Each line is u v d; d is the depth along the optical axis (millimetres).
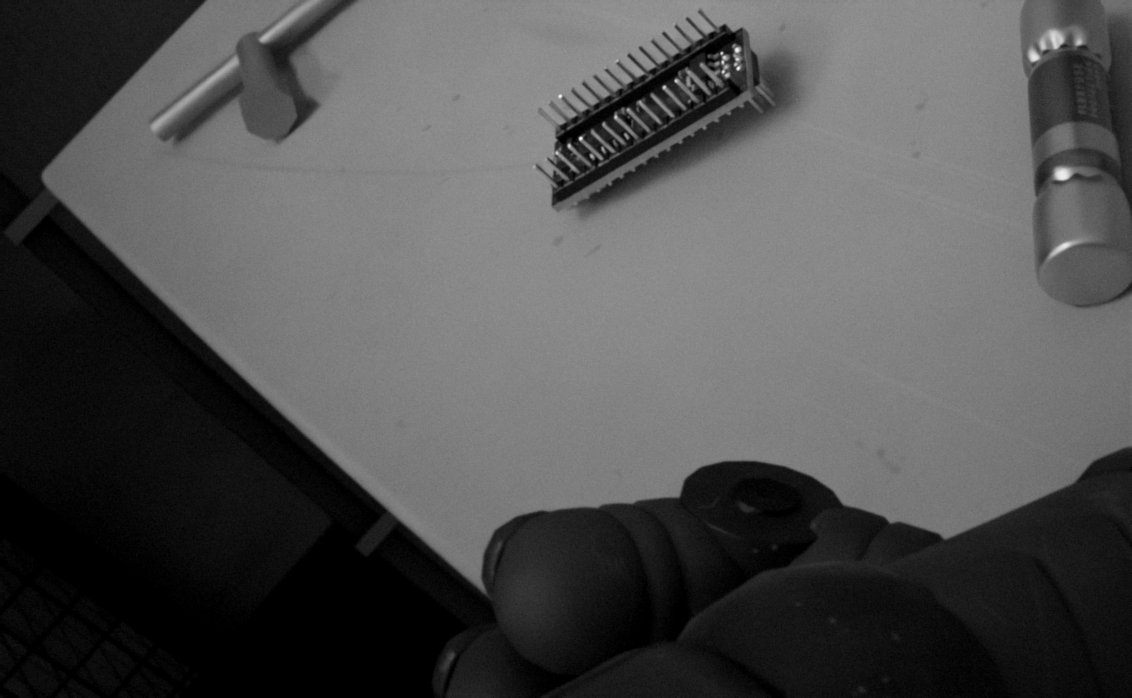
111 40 971
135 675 1143
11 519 1019
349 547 1241
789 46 290
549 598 122
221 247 342
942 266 231
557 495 236
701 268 258
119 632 1131
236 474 1179
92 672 1120
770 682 82
